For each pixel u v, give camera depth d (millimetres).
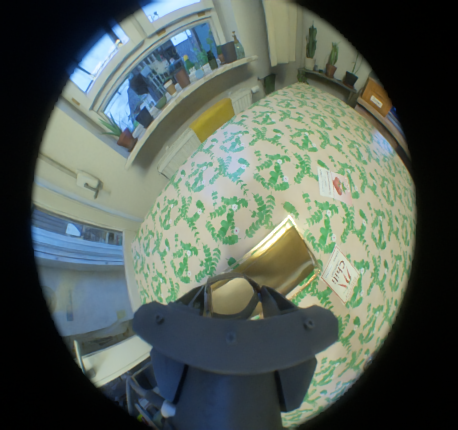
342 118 137
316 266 119
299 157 192
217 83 389
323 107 180
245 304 155
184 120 475
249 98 480
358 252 85
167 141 503
